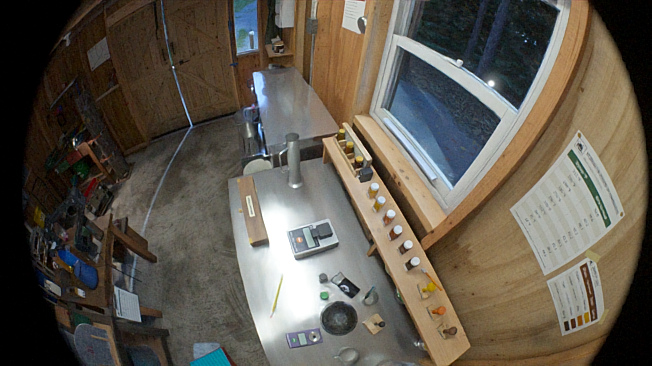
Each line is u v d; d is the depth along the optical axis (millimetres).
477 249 499
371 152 1010
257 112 1765
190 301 1186
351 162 790
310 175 972
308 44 1458
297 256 692
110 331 334
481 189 383
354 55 888
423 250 639
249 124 1659
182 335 973
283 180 938
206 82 2109
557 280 218
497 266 423
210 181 1945
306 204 873
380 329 545
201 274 1356
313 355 505
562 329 145
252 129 1732
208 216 1699
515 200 359
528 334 260
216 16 1502
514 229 367
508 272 382
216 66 2025
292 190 910
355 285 651
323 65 1240
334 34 1001
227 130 2471
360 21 631
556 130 218
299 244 703
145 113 1896
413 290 538
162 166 1984
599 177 122
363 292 666
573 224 194
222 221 1693
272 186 911
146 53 1319
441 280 679
